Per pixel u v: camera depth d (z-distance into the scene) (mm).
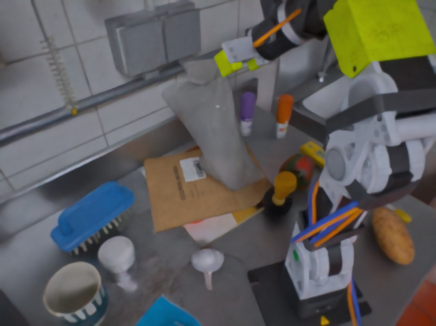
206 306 527
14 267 576
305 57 1036
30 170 602
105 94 574
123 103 666
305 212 419
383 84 238
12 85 504
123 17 550
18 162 578
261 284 546
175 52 622
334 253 423
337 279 485
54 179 626
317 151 784
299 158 697
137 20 535
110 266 520
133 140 713
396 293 545
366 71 261
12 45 475
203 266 538
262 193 683
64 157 638
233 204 677
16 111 529
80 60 556
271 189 665
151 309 519
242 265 582
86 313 443
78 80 573
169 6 595
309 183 690
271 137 859
